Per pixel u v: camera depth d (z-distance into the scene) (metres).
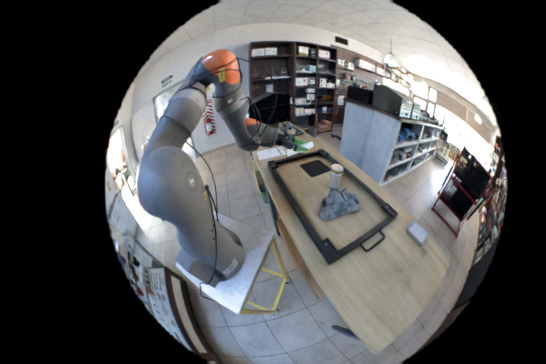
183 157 0.213
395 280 0.383
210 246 0.317
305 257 0.490
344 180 0.839
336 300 0.358
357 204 0.642
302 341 0.631
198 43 1.041
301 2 0.669
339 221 0.618
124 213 0.652
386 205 0.649
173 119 0.201
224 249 0.373
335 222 0.614
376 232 0.549
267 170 0.896
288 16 1.268
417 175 2.501
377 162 1.969
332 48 2.338
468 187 1.085
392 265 0.436
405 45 1.474
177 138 0.248
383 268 0.433
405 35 0.946
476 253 0.653
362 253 0.495
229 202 1.837
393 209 0.621
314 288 0.844
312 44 2.136
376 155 1.947
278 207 0.672
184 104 0.212
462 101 2.050
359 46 2.682
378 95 1.479
